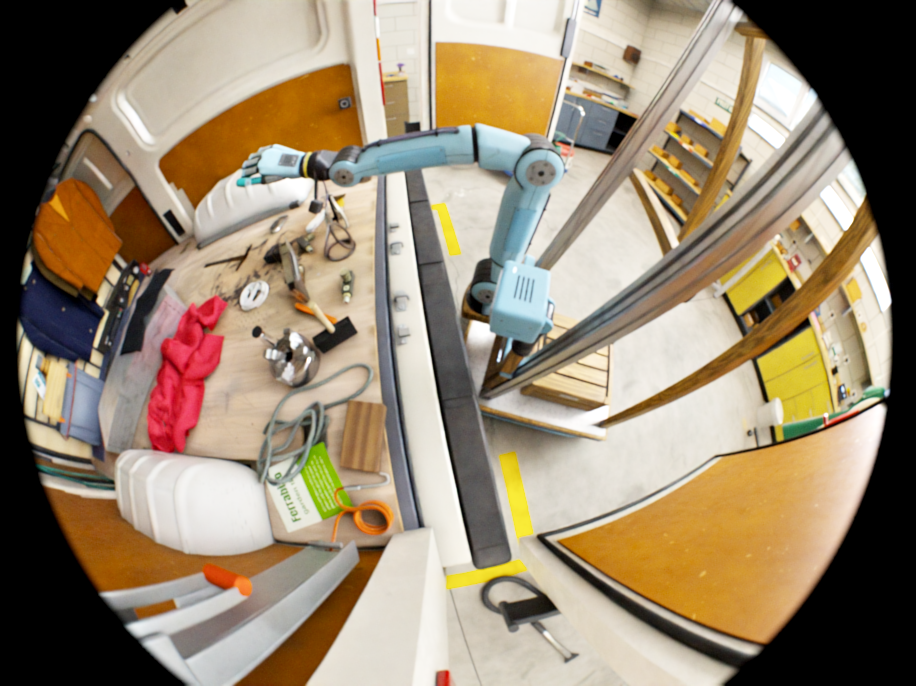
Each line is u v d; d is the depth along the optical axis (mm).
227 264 695
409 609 154
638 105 1953
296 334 514
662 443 1020
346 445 425
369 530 370
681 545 165
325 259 687
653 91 1531
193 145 445
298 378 477
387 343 585
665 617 64
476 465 517
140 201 436
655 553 183
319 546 256
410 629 120
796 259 622
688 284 209
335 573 206
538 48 530
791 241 675
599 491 934
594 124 2282
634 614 92
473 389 607
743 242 122
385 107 1952
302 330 578
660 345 1297
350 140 814
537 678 376
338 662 60
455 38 476
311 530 372
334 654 69
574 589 183
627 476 956
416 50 1589
